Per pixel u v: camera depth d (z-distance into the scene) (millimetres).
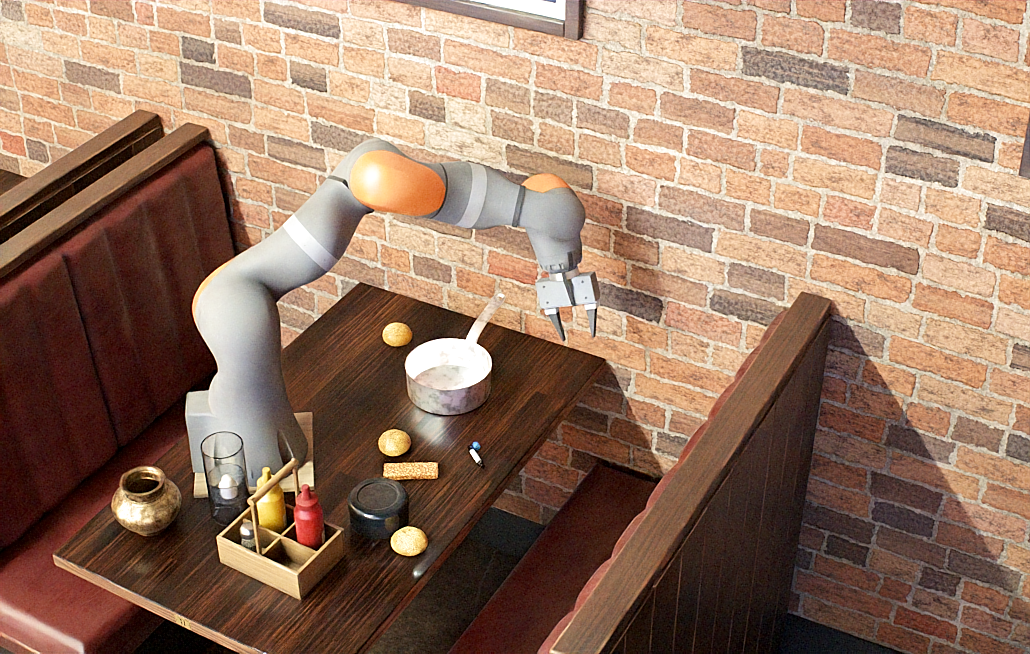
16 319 3399
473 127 3511
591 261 3534
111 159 3882
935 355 3187
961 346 3143
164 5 3812
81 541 3108
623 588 2517
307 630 2901
